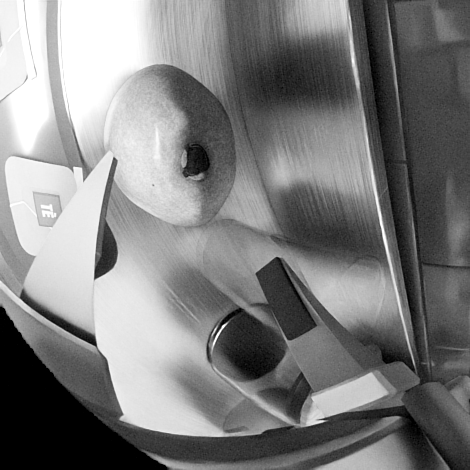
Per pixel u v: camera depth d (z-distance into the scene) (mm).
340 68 154
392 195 194
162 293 89
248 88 184
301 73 164
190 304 105
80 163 65
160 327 72
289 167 186
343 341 55
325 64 156
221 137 106
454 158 172
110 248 66
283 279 74
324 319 62
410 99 175
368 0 171
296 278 77
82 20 75
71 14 67
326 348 52
